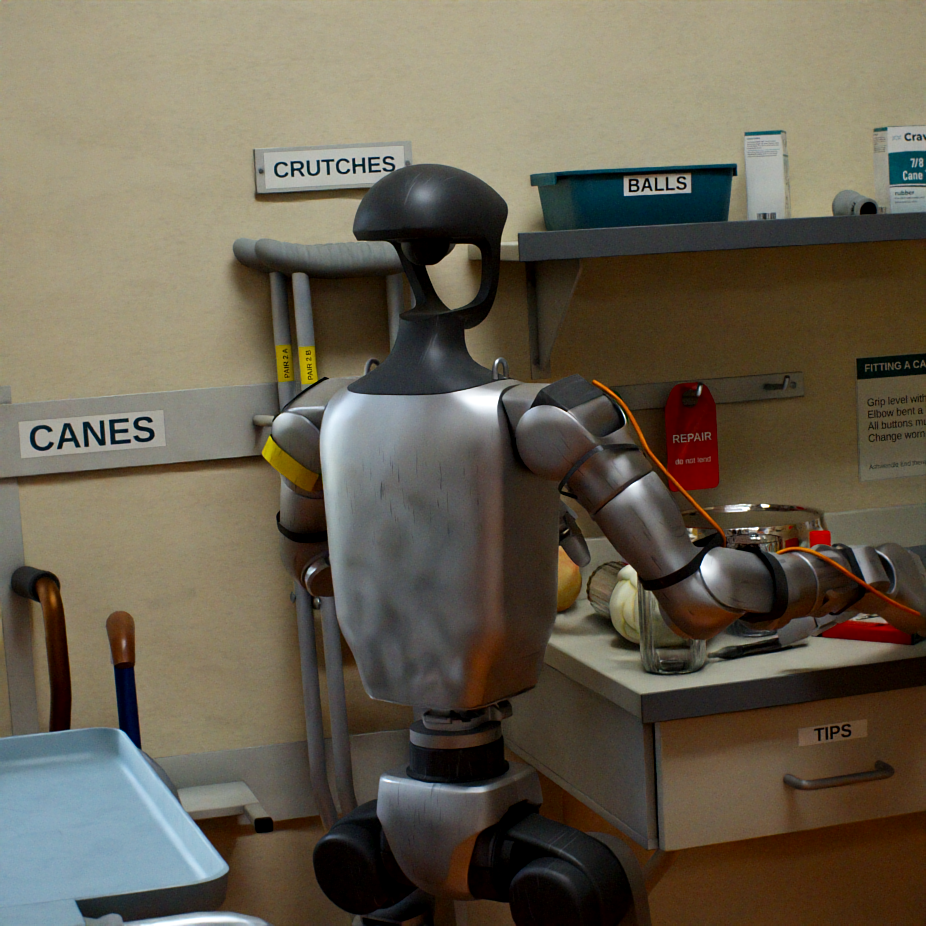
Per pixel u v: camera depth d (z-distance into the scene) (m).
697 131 2.501
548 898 1.892
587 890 1.884
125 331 2.337
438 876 1.944
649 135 2.485
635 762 2.073
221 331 2.367
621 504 1.818
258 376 2.384
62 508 2.337
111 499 2.351
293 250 2.308
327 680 2.342
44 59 2.283
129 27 2.305
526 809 1.966
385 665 1.942
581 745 2.227
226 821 2.415
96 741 1.771
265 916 2.447
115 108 2.310
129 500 2.357
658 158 2.491
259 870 2.440
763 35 2.513
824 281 2.566
